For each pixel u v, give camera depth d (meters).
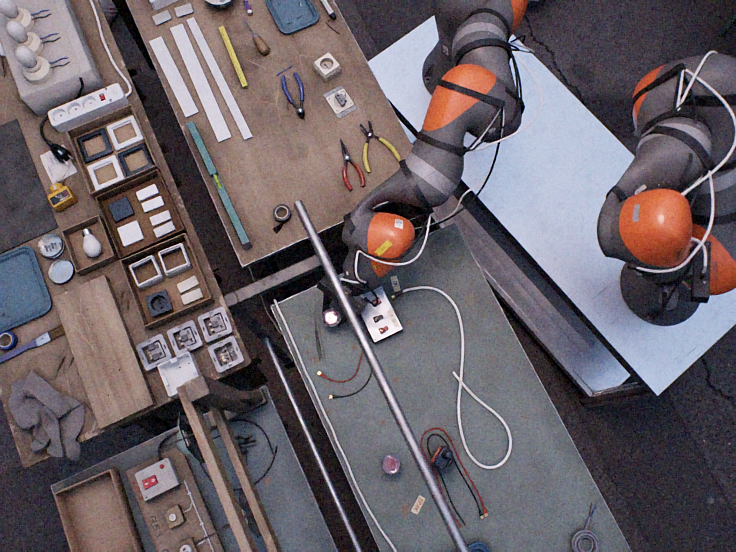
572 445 1.623
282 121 1.826
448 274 1.740
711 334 1.820
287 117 1.830
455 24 1.684
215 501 1.588
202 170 1.787
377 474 1.605
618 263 1.875
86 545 1.557
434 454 1.618
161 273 1.607
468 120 1.401
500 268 2.367
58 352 1.584
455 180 1.448
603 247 1.150
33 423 1.492
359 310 1.532
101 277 1.606
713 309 1.839
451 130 1.397
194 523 1.554
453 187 1.459
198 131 1.814
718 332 1.821
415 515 1.580
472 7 1.624
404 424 0.930
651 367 1.796
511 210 1.918
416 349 1.687
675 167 1.161
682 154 1.152
